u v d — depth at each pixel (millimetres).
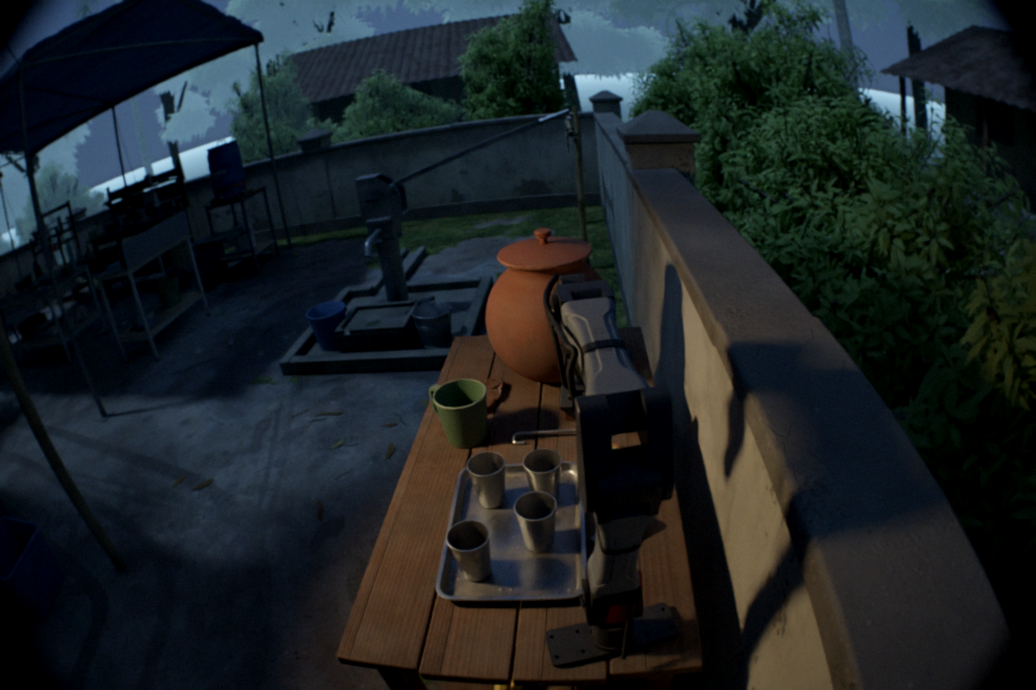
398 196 3314
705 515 1132
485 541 891
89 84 4231
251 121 7430
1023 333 1128
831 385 729
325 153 6035
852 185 2817
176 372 3481
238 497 2238
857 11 10808
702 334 1163
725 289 1098
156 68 4590
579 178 3927
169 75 4976
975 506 1202
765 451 667
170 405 3054
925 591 378
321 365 3186
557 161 5882
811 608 490
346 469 2392
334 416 2797
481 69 7284
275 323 4054
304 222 6465
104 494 2239
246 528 2053
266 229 6547
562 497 1049
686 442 1408
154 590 1689
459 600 826
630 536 575
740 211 4567
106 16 2521
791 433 651
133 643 1420
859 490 533
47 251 2411
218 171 4921
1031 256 971
